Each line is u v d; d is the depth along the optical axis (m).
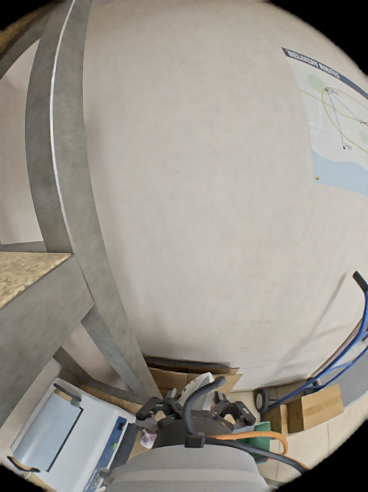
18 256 0.100
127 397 0.317
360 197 0.182
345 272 0.280
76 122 0.078
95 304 0.109
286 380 0.614
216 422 0.070
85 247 0.101
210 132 0.273
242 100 0.216
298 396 0.481
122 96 0.269
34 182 0.078
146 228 0.406
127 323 0.157
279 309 0.404
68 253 0.089
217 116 0.251
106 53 0.197
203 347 0.563
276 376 0.597
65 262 0.083
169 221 0.383
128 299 0.535
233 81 0.196
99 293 0.114
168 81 0.232
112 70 0.230
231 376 0.427
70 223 0.087
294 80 0.130
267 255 0.350
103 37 0.156
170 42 0.163
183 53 0.180
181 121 0.276
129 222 0.410
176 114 0.270
